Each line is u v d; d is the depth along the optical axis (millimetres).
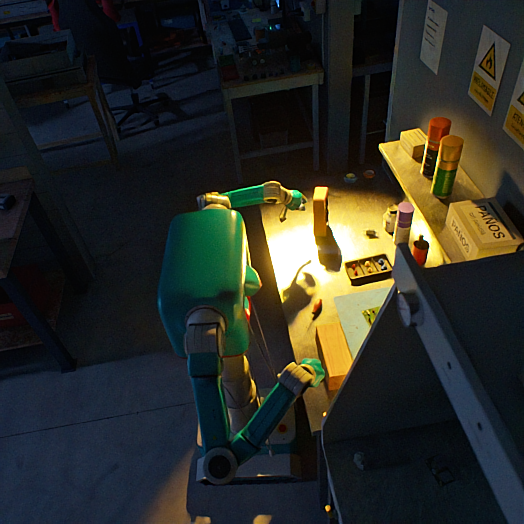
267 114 3966
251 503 2207
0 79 2402
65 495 2329
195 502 2238
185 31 5887
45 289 2955
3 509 2316
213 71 5469
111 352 2891
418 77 1860
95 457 2445
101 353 2895
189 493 2269
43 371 2851
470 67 1478
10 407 2706
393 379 1227
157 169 4208
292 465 2183
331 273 1956
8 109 2434
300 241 2107
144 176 4156
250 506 2199
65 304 3209
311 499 2190
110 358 2862
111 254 3504
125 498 2287
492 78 1366
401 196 2225
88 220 3815
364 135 3713
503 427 631
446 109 1679
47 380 2804
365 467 1376
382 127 3719
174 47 5573
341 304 1837
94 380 2767
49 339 2612
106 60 4168
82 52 3793
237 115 4708
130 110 4788
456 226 1376
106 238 3636
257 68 3437
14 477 2420
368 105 3671
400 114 2109
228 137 4443
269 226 2198
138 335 2958
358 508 1319
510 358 792
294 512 2160
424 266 1925
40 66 3576
